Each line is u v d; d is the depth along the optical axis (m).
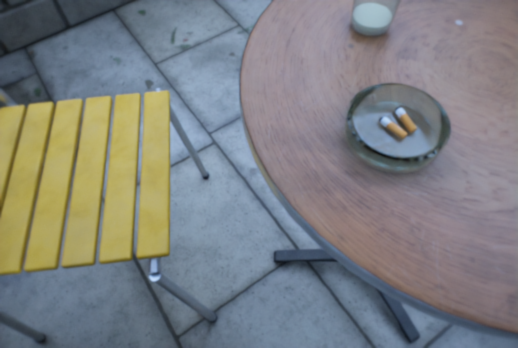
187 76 1.470
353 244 0.349
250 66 0.474
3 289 1.060
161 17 1.660
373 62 0.470
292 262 1.074
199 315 1.008
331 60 0.475
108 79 1.474
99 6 1.644
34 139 0.775
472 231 0.352
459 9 0.519
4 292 1.055
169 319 1.005
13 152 0.766
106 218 0.677
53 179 0.724
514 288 0.324
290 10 0.528
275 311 1.007
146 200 0.694
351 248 0.347
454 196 0.372
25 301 1.041
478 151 0.398
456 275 0.332
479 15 0.511
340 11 0.523
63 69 1.511
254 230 1.127
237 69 1.482
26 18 1.503
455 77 0.453
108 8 1.674
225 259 1.084
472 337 0.959
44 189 0.713
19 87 1.468
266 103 0.442
